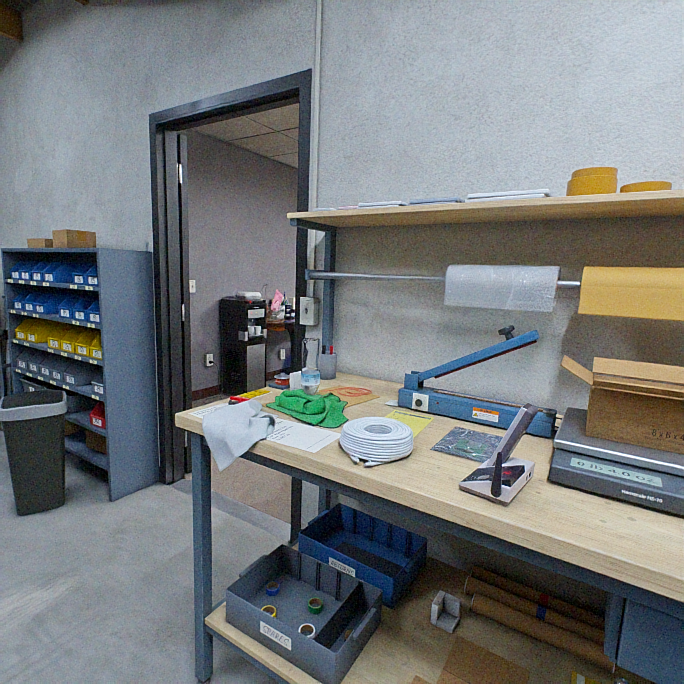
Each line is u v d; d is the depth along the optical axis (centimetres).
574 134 125.2
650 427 89.8
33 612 161.0
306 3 168.8
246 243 462.3
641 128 116.6
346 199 169.0
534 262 134.8
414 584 148.0
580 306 109.8
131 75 232.9
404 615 134.3
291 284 534.9
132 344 237.3
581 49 121.9
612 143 120.5
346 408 131.2
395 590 136.2
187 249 252.6
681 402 86.6
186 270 253.8
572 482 84.1
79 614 160.8
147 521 221.1
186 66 209.1
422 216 133.4
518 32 130.0
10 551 194.5
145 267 238.5
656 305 101.4
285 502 244.2
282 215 505.8
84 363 266.1
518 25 129.8
